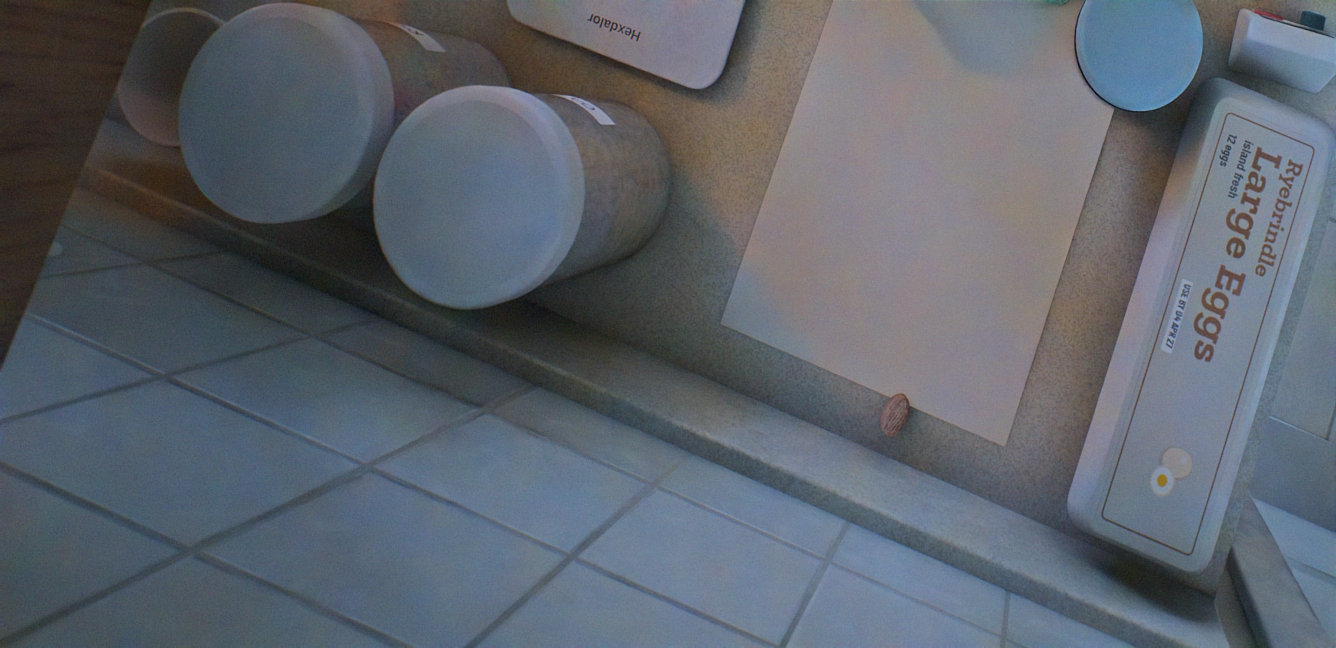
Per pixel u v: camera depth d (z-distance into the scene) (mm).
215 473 477
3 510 404
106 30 353
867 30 824
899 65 821
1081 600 691
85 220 667
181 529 433
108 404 494
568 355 732
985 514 761
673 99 820
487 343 705
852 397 799
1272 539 1015
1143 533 723
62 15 337
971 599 658
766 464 698
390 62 714
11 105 330
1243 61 802
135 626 376
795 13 826
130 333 561
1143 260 772
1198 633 710
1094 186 814
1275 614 823
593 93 820
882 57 822
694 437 700
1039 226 810
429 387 638
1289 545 1492
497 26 825
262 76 643
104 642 364
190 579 408
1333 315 1701
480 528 519
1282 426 1681
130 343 552
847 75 821
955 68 821
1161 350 734
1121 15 734
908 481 762
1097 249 809
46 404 475
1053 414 798
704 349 803
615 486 613
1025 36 823
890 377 800
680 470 667
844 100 819
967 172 814
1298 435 1680
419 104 712
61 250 612
